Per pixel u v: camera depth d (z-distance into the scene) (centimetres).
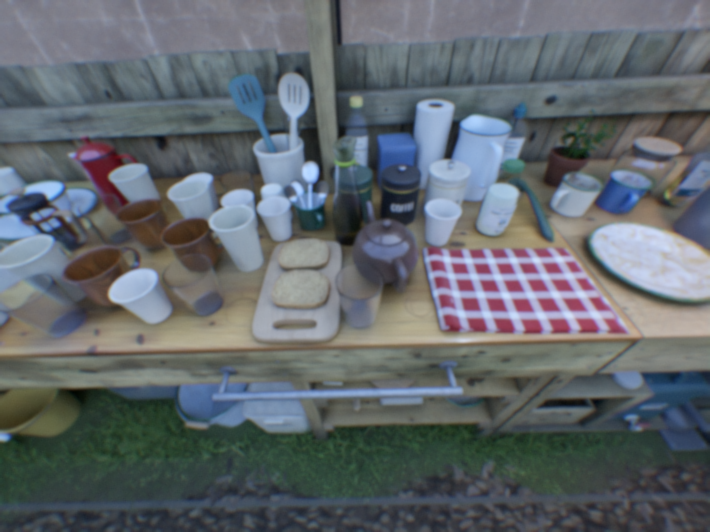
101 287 55.6
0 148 93.9
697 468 109.6
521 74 80.3
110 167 78.2
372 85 81.8
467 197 83.1
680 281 59.8
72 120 83.9
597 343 53.7
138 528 104.2
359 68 79.0
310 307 56.6
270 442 121.6
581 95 80.3
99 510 108.2
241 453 117.3
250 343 54.3
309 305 56.1
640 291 59.0
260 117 79.3
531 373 62.8
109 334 57.0
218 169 99.7
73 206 89.9
